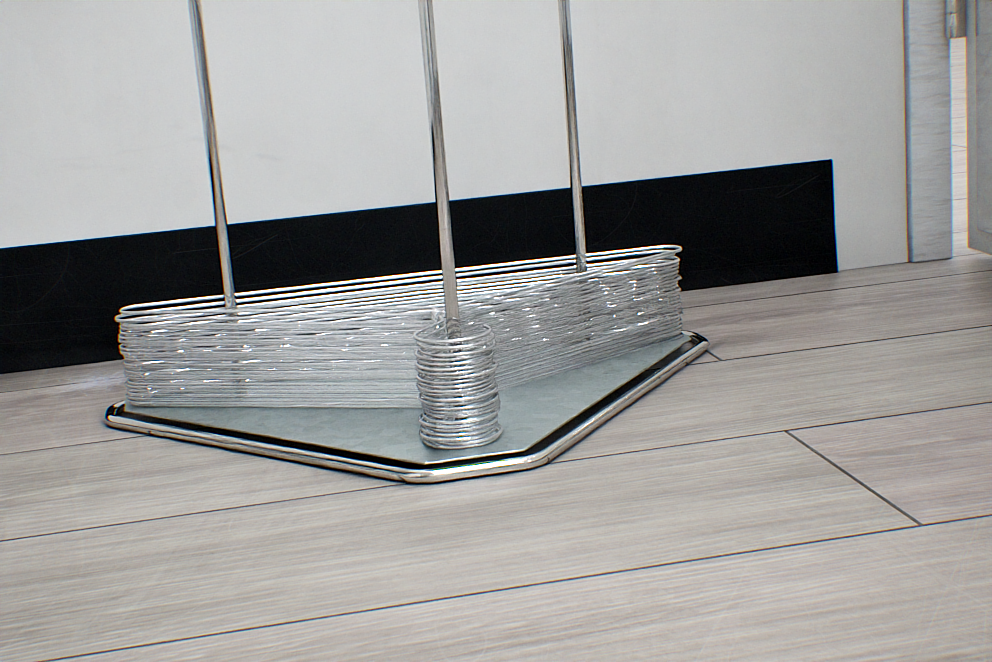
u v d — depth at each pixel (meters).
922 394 1.014
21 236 1.263
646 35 1.334
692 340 1.187
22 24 1.231
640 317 1.141
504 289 1.155
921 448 0.908
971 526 0.784
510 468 0.920
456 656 0.682
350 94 1.294
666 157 1.359
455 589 0.756
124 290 1.285
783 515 0.819
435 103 0.914
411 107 1.306
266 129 1.285
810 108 1.377
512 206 1.337
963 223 1.591
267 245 1.302
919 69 1.382
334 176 1.304
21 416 1.139
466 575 0.772
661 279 1.147
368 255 1.320
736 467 0.900
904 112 1.395
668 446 0.949
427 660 0.681
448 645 0.694
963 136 2.256
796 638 0.673
